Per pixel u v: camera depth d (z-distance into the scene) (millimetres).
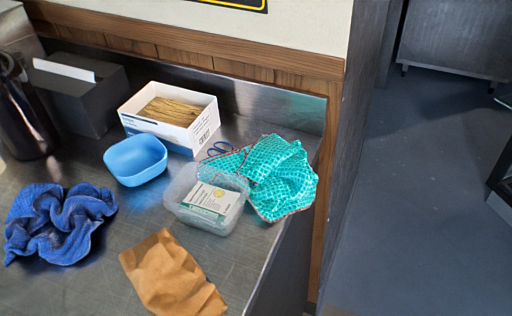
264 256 572
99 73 758
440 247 1607
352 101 914
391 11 2164
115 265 557
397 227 1682
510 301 1434
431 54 2417
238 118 826
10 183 675
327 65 673
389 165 1976
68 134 778
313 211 961
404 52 2473
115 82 773
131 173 691
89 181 681
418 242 1625
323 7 620
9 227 566
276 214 628
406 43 2430
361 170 1945
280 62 706
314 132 785
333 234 1310
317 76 696
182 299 507
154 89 814
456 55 2364
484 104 2402
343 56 664
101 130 767
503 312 1402
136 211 632
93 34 856
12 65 628
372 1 830
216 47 737
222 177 652
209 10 703
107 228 606
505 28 2165
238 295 525
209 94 825
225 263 562
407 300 1431
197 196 609
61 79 740
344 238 1635
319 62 675
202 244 586
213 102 755
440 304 1421
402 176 1917
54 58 801
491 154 2051
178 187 673
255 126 806
